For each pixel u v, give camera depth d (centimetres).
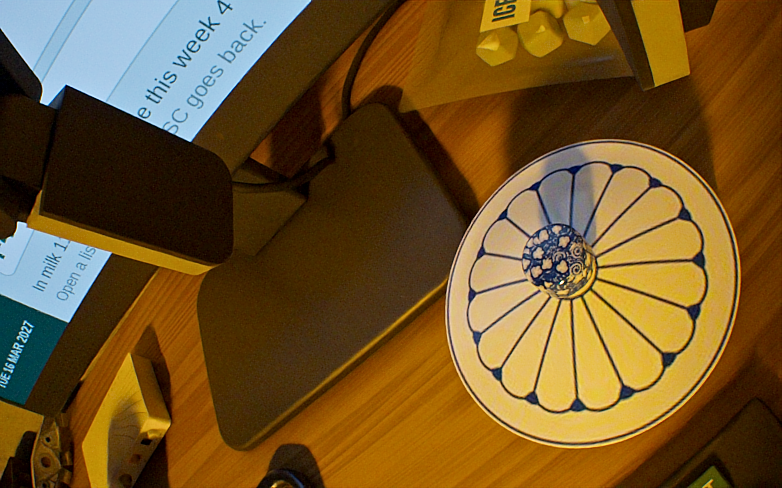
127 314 63.0
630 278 17.2
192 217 8.8
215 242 9.1
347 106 44.7
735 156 23.3
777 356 19.1
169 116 26.3
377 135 38.6
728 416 19.8
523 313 19.5
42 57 21.4
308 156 46.6
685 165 18.1
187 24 23.2
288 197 40.1
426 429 29.9
